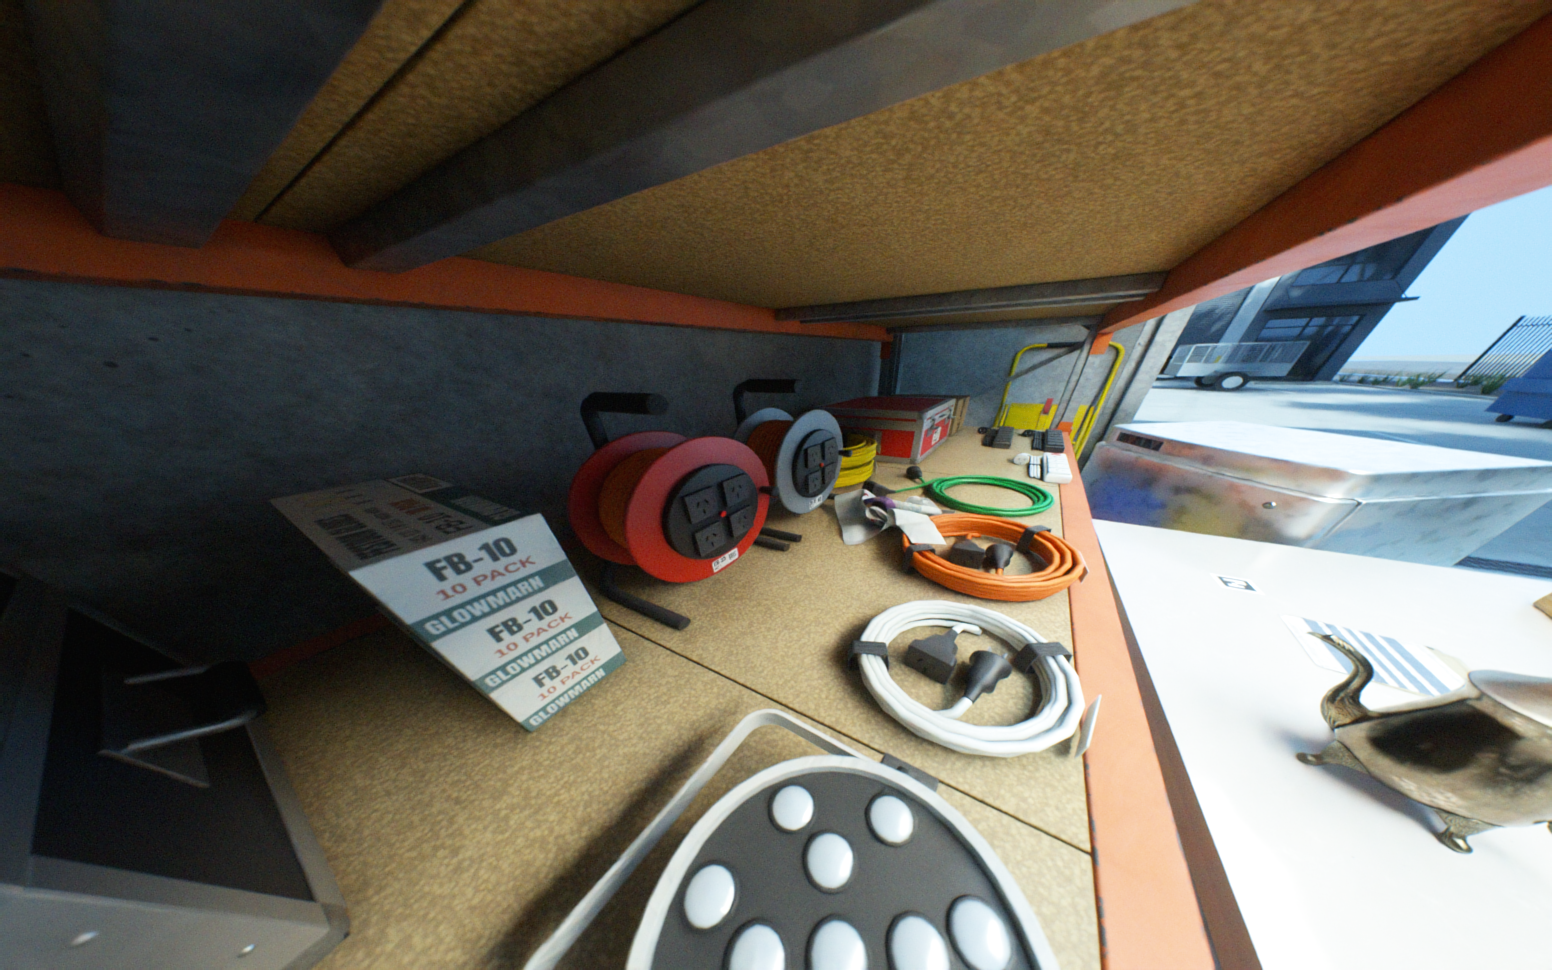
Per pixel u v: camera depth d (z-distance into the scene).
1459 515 0.923
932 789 0.232
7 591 0.237
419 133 0.192
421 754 0.302
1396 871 0.343
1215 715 0.493
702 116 0.145
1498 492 0.898
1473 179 0.154
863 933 0.157
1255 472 1.002
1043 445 1.250
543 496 0.685
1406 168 0.179
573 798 0.269
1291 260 0.289
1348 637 0.617
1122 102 0.180
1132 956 0.193
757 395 1.129
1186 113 0.189
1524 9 0.135
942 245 0.405
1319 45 0.148
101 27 0.104
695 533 0.421
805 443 0.592
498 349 0.564
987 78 0.162
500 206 0.222
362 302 0.382
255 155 0.164
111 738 0.194
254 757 0.280
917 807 0.200
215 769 0.237
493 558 0.252
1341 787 0.409
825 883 0.171
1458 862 0.348
